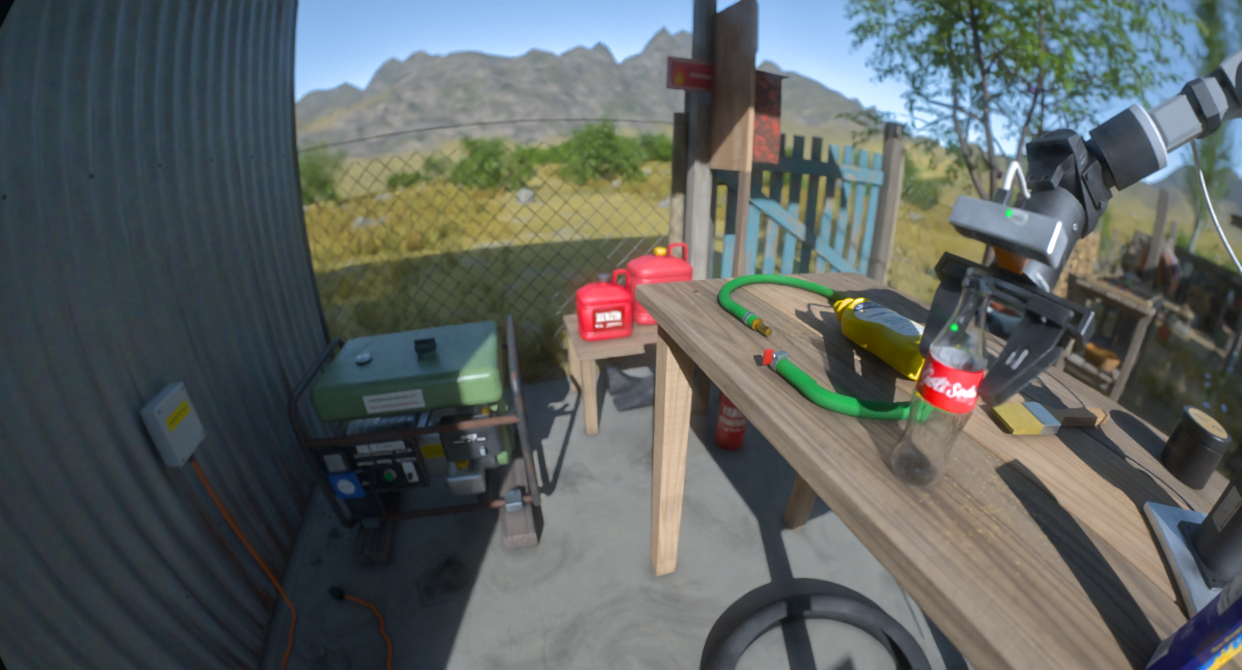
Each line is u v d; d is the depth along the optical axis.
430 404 0.932
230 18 0.533
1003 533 0.226
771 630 0.851
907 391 0.425
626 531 1.159
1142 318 1.204
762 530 1.161
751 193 2.040
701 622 0.883
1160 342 2.675
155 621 0.277
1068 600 0.157
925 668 0.633
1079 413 0.334
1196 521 0.146
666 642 0.831
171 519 0.430
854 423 0.370
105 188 0.284
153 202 0.437
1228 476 0.783
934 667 0.675
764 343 0.534
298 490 1.008
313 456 0.821
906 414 0.363
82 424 0.240
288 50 0.894
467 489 1.079
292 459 1.016
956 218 0.251
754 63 1.224
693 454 1.496
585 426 1.587
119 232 0.340
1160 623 0.101
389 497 1.065
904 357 0.425
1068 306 0.198
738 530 1.164
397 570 0.930
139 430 0.386
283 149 1.029
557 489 1.306
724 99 1.428
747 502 1.272
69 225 0.202
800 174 2.112
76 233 0.225
